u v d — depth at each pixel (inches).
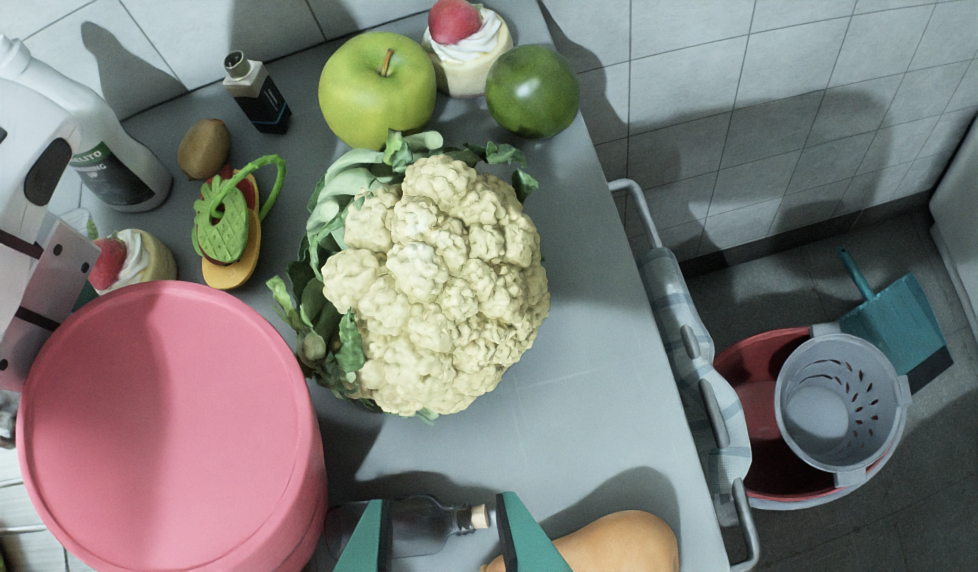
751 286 53.26
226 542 11.02
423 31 23.85
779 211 46.89
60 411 11.41
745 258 53.31
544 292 15.90
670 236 46.48
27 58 16.00
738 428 21.20
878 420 38.51
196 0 20.97
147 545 10.64
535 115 19.19
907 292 50.58
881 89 35.05
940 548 42.13
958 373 47.22
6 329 10.76
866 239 53.14
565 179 20.52
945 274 50.64
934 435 45.77
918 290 49.33
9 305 9.58
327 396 18.94
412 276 13.49
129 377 12.10
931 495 43.99
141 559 10.48
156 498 11.10
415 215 13.81
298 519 12.33
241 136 23.26
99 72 22.28
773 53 30.57
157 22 21.24
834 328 39.58
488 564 16.50
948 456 44.85
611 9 26.18
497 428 17.88
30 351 11.86
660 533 14.18
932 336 48.71
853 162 42.56
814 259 53.26
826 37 30.03
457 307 13.80
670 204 42.29
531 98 18.88
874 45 31.14
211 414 12.12
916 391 47.42
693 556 15.78
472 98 22.26
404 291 13.74
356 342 13.64
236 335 13.00
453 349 14.48
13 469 19.65
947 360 47.73
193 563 10.69
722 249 50.65
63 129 9.94
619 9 26.26
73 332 12.25
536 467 17.32
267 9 22.30
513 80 18.82
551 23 26.27
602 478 16.95
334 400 18.86
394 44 19.18
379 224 14.20
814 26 29.14
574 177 20.50
